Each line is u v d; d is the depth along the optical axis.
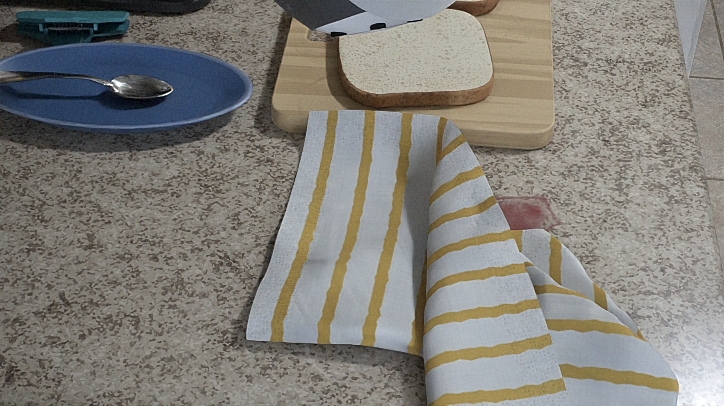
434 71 0.878
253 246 0.778
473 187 0.775
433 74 0.875
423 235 0.783
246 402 0.683
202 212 0.802
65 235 0.782
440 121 0.821
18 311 0.732
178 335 0.720
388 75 0.874
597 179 0.835
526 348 0.694
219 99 0.884
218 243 0.780
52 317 0.728
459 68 0.881
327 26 0.562
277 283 0.736
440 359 0.682
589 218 0.805
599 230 0.796
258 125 0.873
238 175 0.831
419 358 0.710
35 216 0.796
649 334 0.728
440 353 0.684
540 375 0.685
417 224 0.793
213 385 0.691
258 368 0.702
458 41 0.909
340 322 0.707
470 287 0.718
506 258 0.735
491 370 0.683
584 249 0.782
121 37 0.954
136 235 0.784
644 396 0.676
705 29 2.666
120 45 0.917
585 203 0.816
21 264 0.762
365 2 0.536
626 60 0.944
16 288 0.746
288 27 0.970
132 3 0.975
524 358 0.691
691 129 0.880
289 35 0.932
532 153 0.855
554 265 0.756
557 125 0.880
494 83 0.890
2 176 0.825
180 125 0.851
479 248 0.739
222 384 0.692
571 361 0.687
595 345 0.686
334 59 0.909
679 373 0.705
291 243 0.769
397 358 0.710
